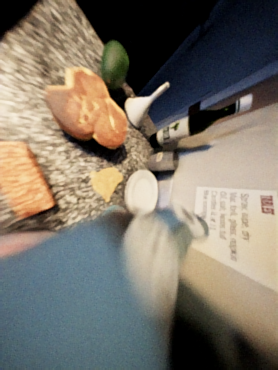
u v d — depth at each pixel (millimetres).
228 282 191
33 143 137
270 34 323
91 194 203
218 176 264
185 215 58
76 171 180
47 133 148
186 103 513
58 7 154
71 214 176
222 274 200
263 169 207
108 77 186
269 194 189
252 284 171
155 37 1511
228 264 197
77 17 175
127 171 283
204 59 527
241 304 172
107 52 171
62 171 164
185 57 686
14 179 117
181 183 338
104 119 169
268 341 145
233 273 190
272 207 182
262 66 296
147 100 241
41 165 144
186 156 360
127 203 255
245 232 195
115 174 242
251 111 281
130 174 294
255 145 230
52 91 125
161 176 407
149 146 372
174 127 286
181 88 593
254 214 195
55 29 152
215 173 271
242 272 182
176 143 408
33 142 137
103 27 1091
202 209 263
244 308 169
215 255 215
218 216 234
